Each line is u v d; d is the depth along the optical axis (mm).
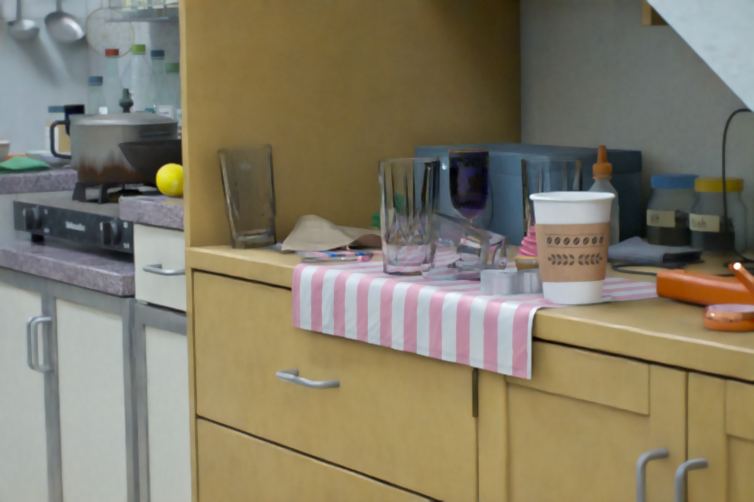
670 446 1763
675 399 1753
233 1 2615
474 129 2851
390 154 2774
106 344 3557
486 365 1996
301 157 2694
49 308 3778
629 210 2579
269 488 2462
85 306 3633
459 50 2825
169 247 3275
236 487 2544
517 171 2557
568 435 1907
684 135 2574
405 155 2789
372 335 2192
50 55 4701
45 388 3827
